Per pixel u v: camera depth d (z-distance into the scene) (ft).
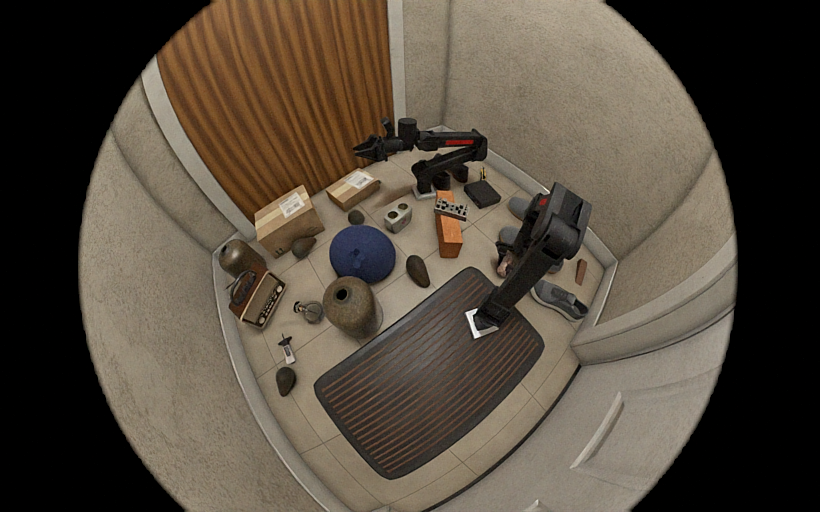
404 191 2.876
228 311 1.935
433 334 1.939
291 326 1.988
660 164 0.723
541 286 1.984
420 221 2.603
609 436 0.536
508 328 1.929
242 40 0.534
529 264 1.123
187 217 1.520
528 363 1.742
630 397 0.638
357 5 0.842
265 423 1.283
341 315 1.457
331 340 1.929
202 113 0.881
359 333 1.676
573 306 1.920
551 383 1.610
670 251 0.747
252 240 2.573
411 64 2.027
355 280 1.589
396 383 1.725
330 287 1.555
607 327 1.282
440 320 2.002
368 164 3.162
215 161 1.418
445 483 1.191
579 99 1.226
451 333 1.938
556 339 1.833
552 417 1.339
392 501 1.080
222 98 0.949
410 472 1.273
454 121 3.160
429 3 1.073
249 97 1.189
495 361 1.781
